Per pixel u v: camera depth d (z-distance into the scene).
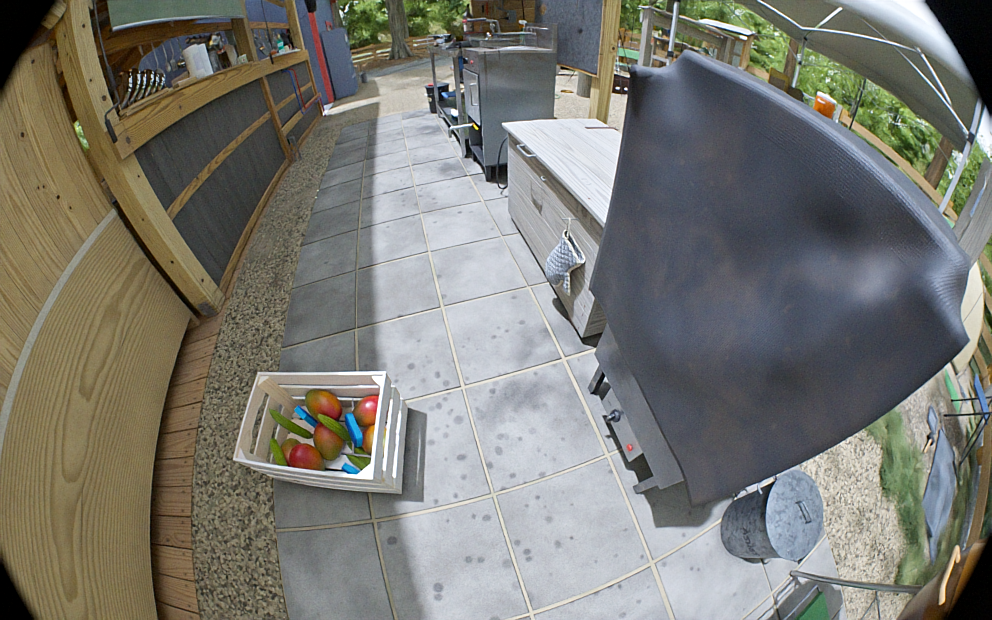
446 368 1.222
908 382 0.111
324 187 2.296
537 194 1.285
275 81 2.366
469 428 1.071
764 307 0.315
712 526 0.783
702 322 0.427
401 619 0.674
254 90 1.926
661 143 0.404
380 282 1.532
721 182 0.343
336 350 1.290
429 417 1.099
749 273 0.339
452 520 0.880
